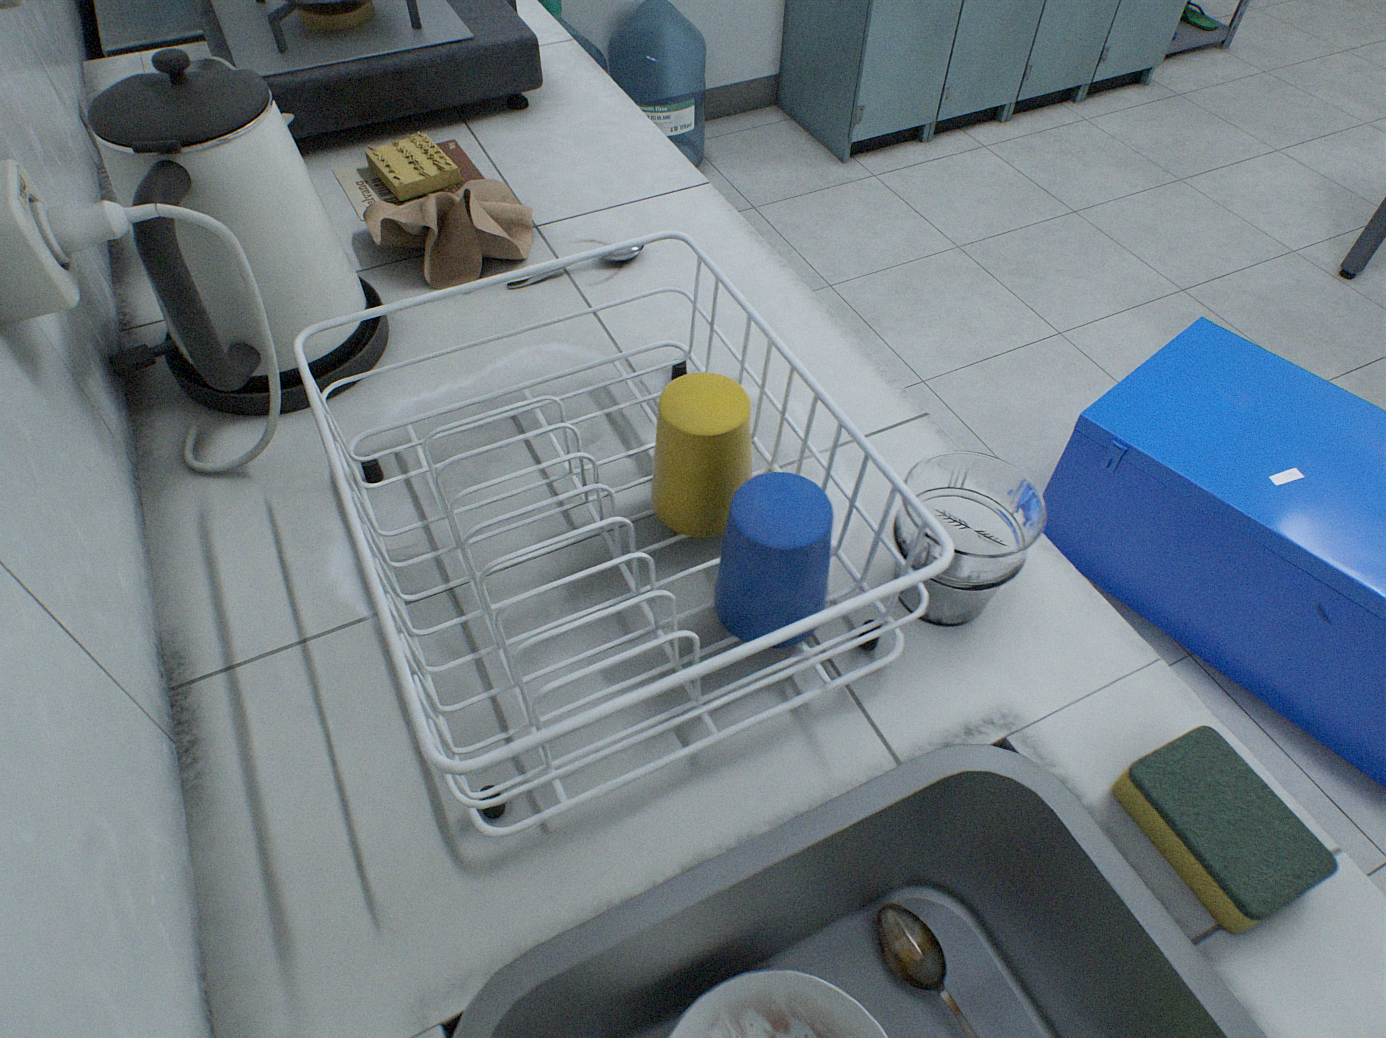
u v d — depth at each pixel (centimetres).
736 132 276.7
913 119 262.8
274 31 94.6
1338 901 49.6
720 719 56.3
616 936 47.9
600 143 102.2
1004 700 57.4
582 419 70.1
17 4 66.7
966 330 215.9
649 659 59.0
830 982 61.8
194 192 61.1
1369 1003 46.4
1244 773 51.0
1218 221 247.5
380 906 48.9
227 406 72.5
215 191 61.6
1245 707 152.0
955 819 58.6
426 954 47.4
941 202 252.3
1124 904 49.4
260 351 70.0
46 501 48.5
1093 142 274.9
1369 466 143.6
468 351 78.7
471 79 100.9
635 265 87.2
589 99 109.0
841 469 70.1
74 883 36.6
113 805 42.9
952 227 244.3
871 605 61.9
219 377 64.2
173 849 48.2
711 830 51.8
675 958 53.7
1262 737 148.5
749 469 61.0
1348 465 143.7
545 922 48.5
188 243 63.5
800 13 259.6
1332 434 148.2
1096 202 253.1
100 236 51.4
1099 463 153.2
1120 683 58.2
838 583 63.1
